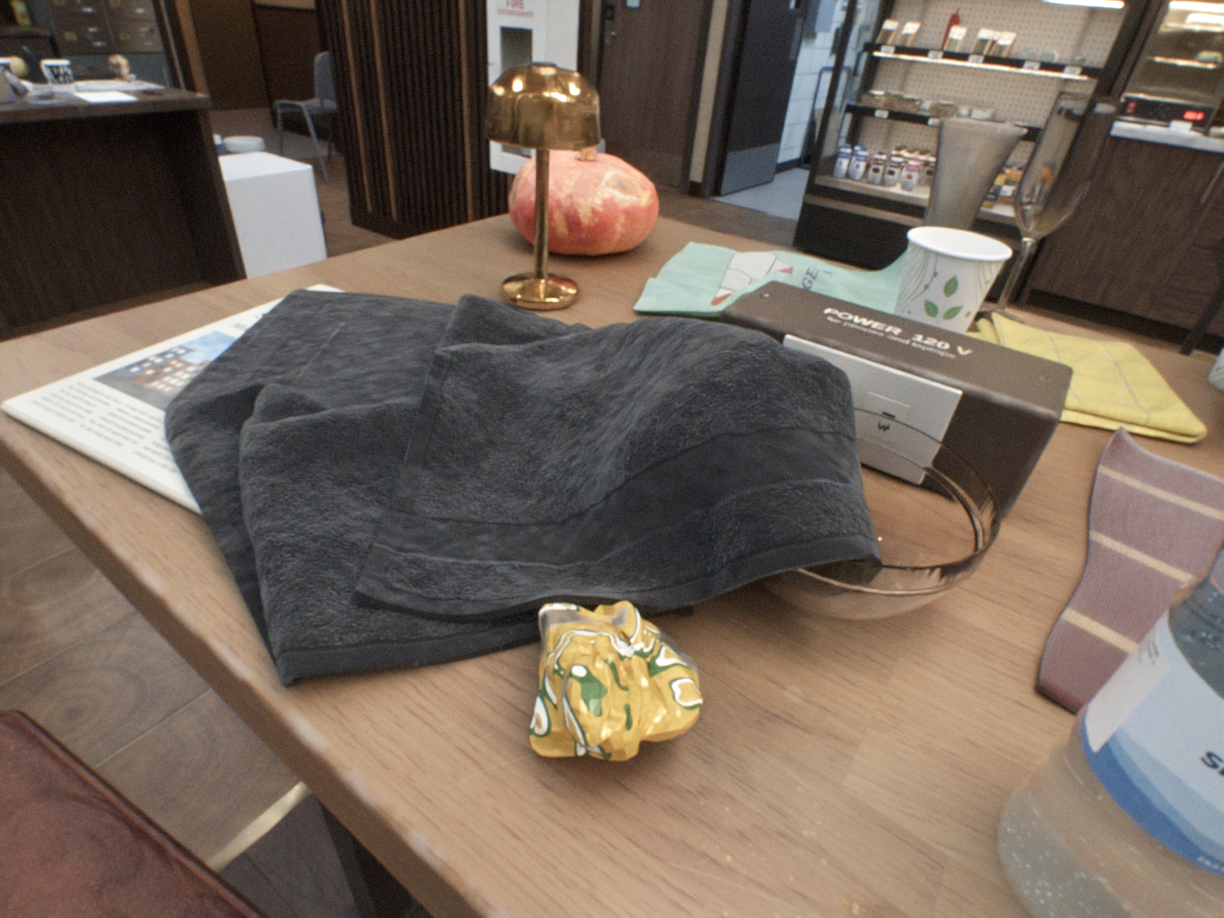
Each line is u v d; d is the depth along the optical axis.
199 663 0.325
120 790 1.122
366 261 0.714
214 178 2.559
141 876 0.446
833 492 0.291
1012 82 3.517
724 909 0.221
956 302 0.530
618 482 0.340
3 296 2.438
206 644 0.298
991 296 3.466
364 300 0.593
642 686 0.257
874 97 3.632
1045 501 0.431
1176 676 0.170
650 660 0.268
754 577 0.284
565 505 0.366
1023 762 0.273
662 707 0.250
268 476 0.344
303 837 1.083
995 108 3.611
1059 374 0.410
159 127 2.632
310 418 0.370
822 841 0.242
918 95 3.799
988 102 3.618
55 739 0.531
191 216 2.808
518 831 0.237
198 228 2.817
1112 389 0.560
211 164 2.530
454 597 0.315
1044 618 0.343
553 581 0.329
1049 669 0.309
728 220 4.519
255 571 0.319
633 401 0.368
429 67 2.997
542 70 0.530
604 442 0.369
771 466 0.301
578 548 0.344
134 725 1.221
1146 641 0.188
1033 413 0.373
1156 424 0.509
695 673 0.268
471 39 2.794
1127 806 0.184
